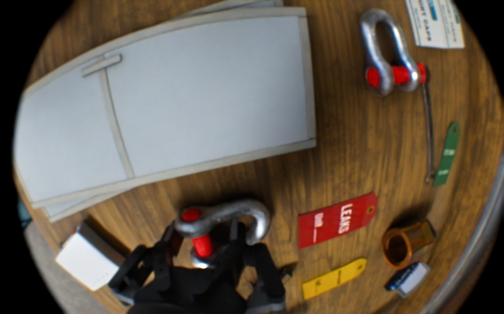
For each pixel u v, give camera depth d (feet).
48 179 0.481
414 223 0.996
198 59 0.494
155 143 0.551
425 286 1.573
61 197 0.516
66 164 0.489
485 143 0.859
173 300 0.389
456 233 1.204
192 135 0.569
